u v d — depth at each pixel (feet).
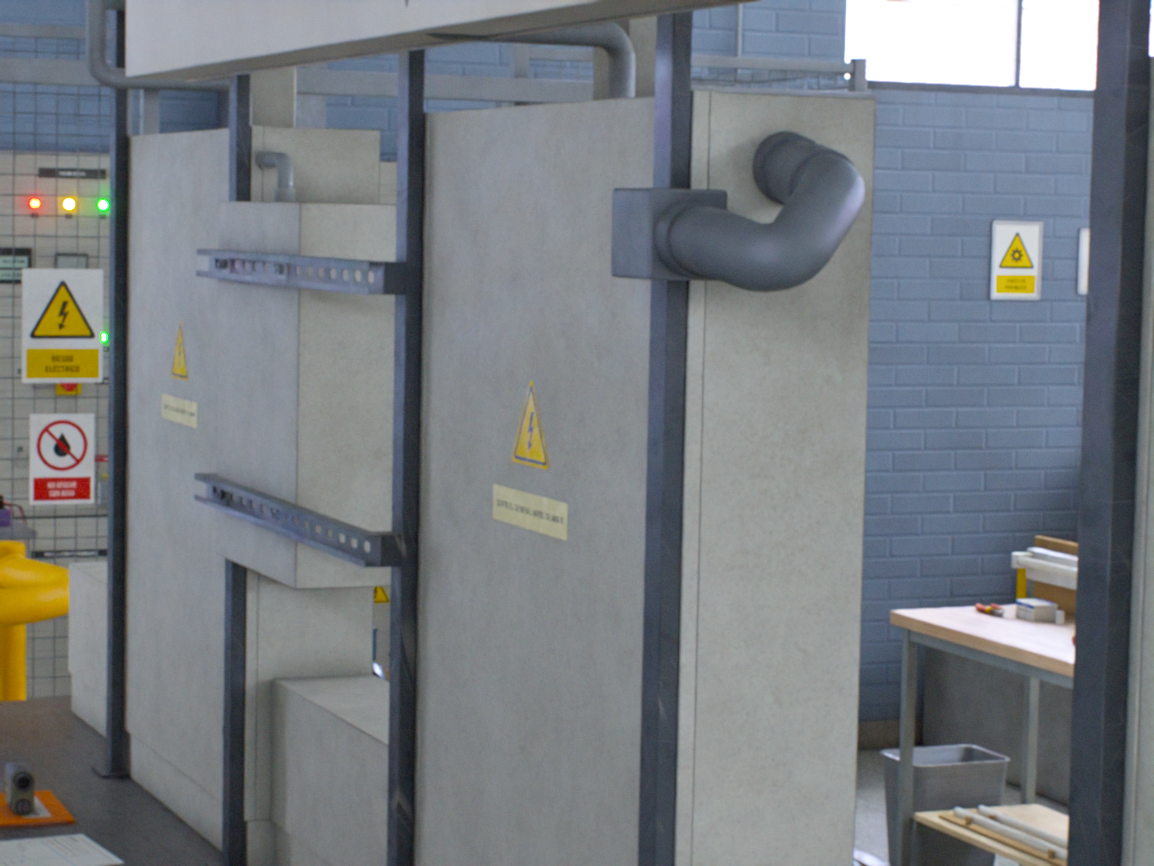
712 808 8.839
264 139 13.198
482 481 10.362
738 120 8.671
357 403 12.091
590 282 9.381
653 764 8.769
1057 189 31.797
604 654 9.311
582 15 8.608
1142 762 6.400
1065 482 32.173
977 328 31.531
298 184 13.283
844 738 9.008
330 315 12.009
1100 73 6.390
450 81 23.018
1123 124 6.308
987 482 31.756
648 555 8.784
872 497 31.175
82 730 17.058
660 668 8.724
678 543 8.712
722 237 7.991
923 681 31.641
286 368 12.129
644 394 8.979
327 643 13.537
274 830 13.517
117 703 15.701
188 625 14.378
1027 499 31.988
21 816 14.533
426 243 10.906
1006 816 23.716
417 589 11.056
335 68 28.273
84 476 22.265
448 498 10.708
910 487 31.359
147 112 22.232
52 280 22.031
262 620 13.396
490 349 10.266
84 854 13.794
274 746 13.407
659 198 8.263
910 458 31.327
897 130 30.908
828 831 9.014
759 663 8.862
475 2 8.962
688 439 8.695
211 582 13.947
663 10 8.305
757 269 7.927
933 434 31.420
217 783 13.891
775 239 7.920
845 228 8.103
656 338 8.705
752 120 8.690
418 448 10.993
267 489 12.426
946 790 24.716
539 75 29.161
